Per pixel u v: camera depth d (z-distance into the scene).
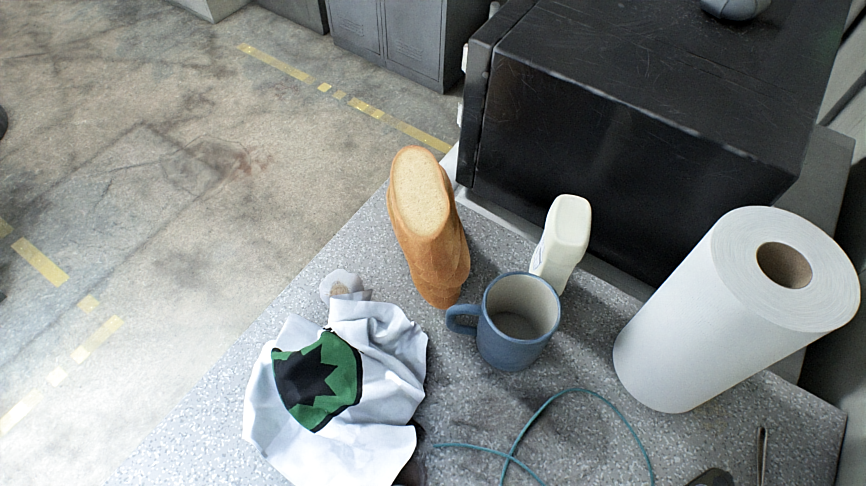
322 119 2.051
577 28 0.559
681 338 0.427
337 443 0.502
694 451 0.510
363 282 0.616
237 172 1.889
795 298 0.354
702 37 0.554
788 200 0.769
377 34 2.094
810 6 0.594
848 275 0.366
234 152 1.945
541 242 0.542
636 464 0.503
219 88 2.151
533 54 0.532
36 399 1.409
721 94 0.501
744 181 0.475
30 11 2.468
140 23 2.412
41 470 1.305
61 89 2.142
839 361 0.608
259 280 1.634
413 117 2.063
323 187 1.853
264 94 2.132
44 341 1.506
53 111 2.066
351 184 1.862
